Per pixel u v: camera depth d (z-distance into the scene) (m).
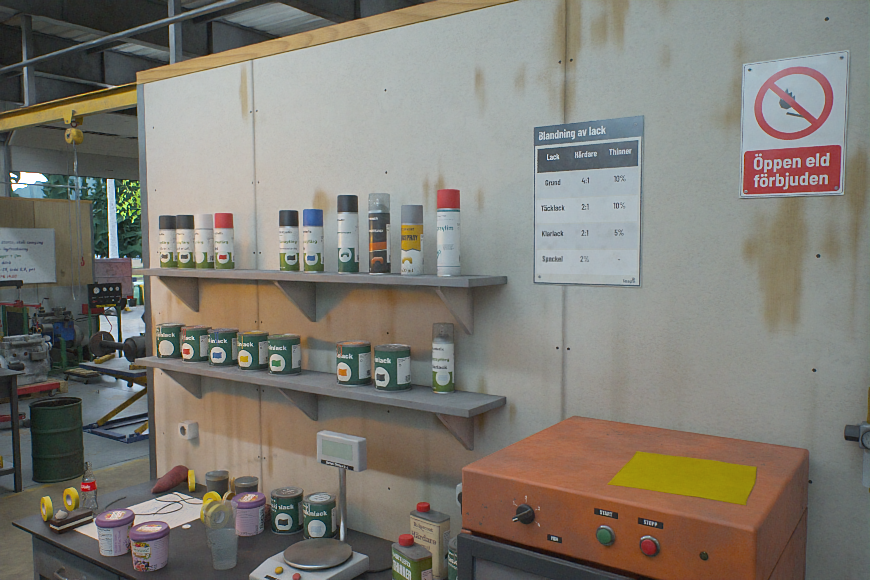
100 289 10.758
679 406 1.762
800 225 1.584
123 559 2.193
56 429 5.638
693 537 1.202
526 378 2.001
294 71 2.438
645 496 1.288
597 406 1.885
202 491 2.794
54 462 5.648
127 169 17.486
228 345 2.543
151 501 2.686
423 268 2.072
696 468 1.445
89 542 2.320
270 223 2.553
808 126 1.561
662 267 1.764
